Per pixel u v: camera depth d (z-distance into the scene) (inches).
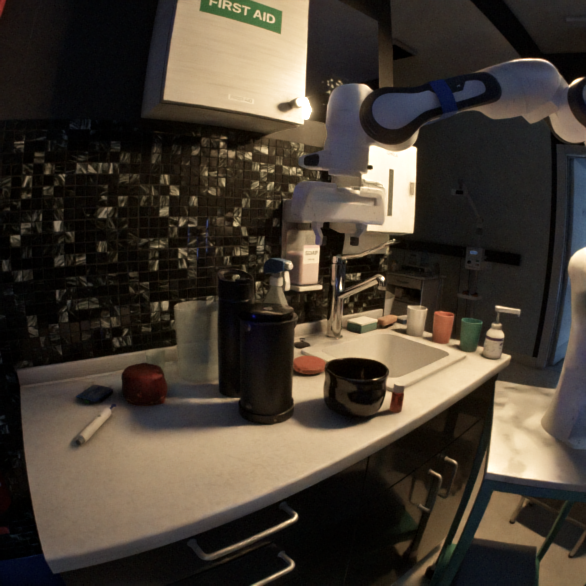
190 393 29.64
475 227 140.44
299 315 45.96
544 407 29.26
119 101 28.22
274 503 20.77
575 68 93.14
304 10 31.28
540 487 19.40
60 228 27.41
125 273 31.99
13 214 24.46
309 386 32.29
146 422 24.47
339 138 26.09
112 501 16.06
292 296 44.73
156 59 26.76
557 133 23.76
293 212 27.39
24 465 27.29
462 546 22.48
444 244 151.10
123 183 30.23
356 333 48.24
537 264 121.46
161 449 21.51
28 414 22.56
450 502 42.17
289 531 22.27
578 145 100.64
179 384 31.12
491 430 26.45
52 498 15.04
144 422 24.43
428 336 47.65
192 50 25.77
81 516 14.39
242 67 28.94
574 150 102.34
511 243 129.01
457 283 149.83
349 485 25.38
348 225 43.88
